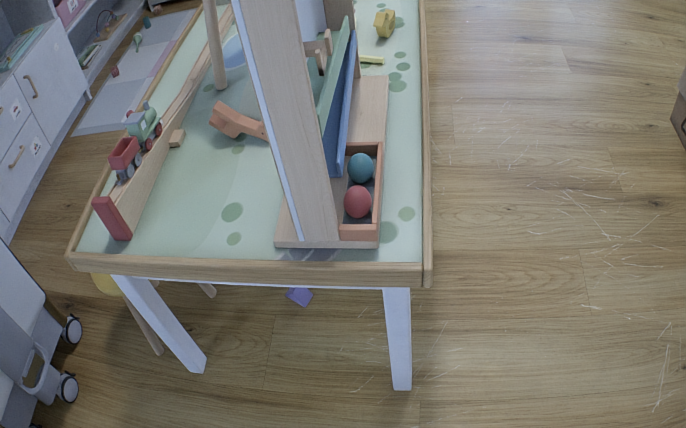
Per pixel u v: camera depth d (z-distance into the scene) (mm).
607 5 1967
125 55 2186
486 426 941
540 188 1321
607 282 1104
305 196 577
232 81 943
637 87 1564
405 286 630
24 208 1569
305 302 1178
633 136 1408
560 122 1482
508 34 1839
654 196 1246
